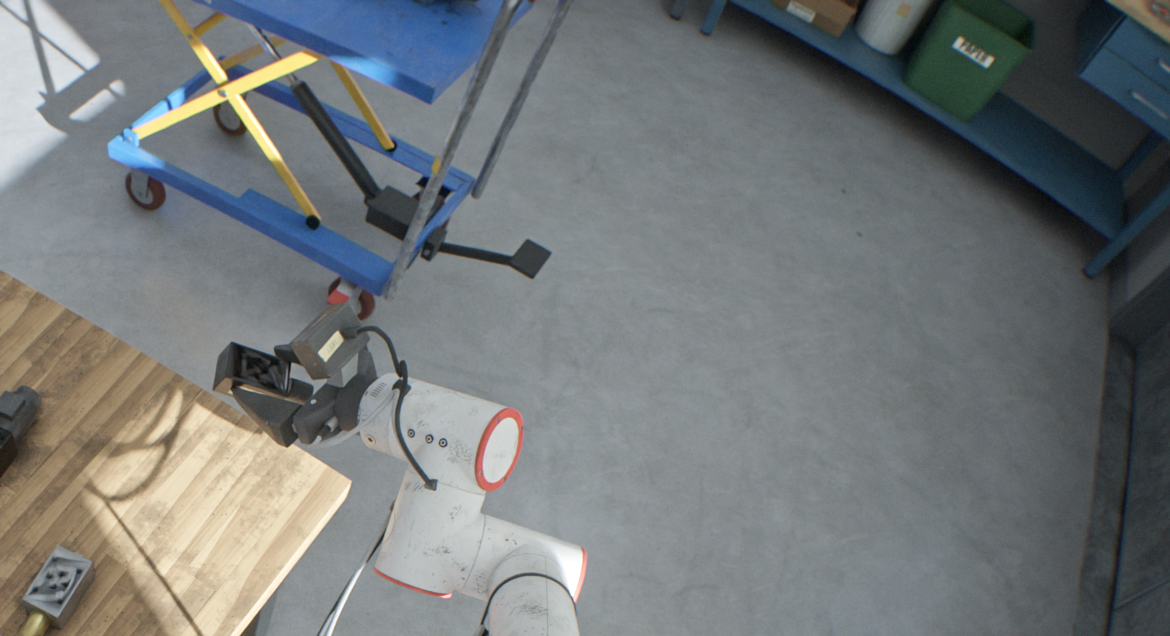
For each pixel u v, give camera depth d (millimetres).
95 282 2332
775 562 2017
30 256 2372
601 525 2053
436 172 1712
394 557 857
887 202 2558
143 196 2378
